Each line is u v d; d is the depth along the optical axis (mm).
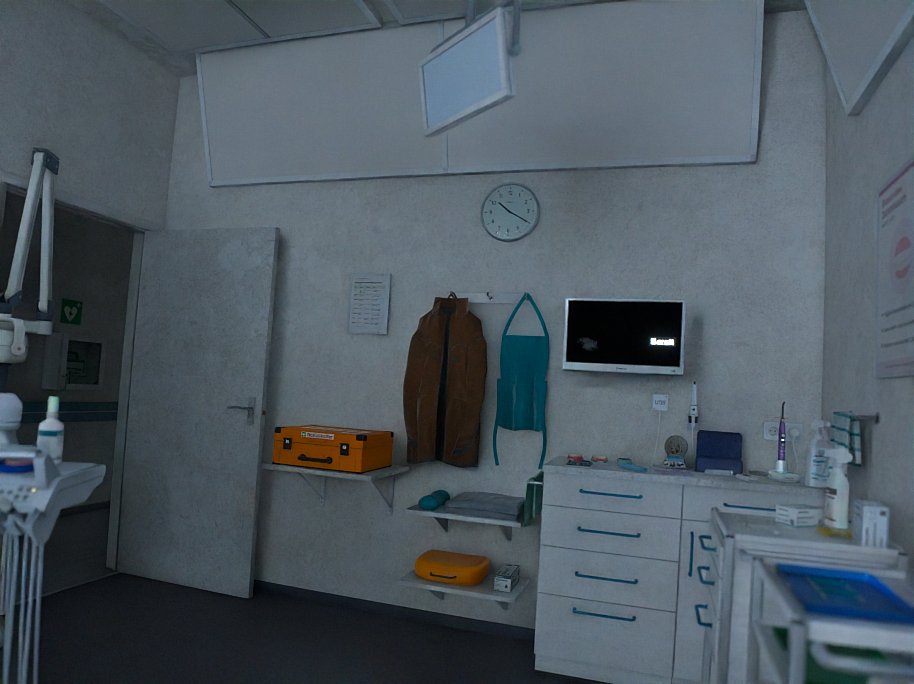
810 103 2827
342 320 3454
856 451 2068
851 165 2397
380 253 3416
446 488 3207
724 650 1637
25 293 4468
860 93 2160
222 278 3525
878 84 2078
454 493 3192
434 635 3022
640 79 2919
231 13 3122
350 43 3297
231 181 3692
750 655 1409
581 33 2950
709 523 2044
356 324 3407
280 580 3450
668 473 2580
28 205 2568
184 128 3887
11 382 4391
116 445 3721
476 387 3077
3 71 2834
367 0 3011
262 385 3394
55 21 3072
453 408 3096
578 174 3125
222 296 3515
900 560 1532
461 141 3239
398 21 3122
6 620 1586
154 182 3773
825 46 2339
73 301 4856
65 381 4573
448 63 2072
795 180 2824
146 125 3687
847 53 2182
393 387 3335
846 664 930
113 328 5244
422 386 3127
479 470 3163
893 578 1332
